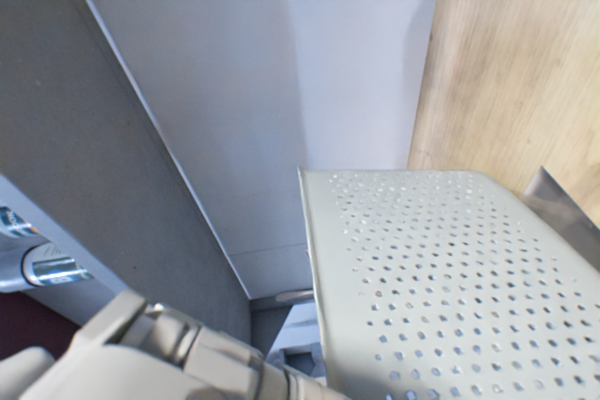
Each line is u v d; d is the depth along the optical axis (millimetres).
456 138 426
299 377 59
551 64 255
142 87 481
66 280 494
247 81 492
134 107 460
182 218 571
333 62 485
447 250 234
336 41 462
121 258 374
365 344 177
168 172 541
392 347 176
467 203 284
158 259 461
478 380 163
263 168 627
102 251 342
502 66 313
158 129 537
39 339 868
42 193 276
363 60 488
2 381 59
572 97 241
